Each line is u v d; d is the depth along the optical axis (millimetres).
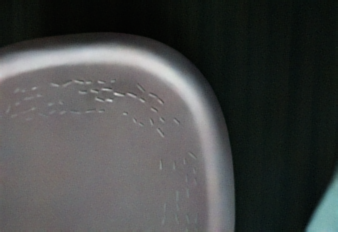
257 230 263
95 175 202
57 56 196
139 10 256
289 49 250
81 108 199
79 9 260
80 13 260
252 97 255
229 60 254
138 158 199
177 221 200
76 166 203
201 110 191
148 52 190
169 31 256
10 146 205
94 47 193
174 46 257
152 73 194
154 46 190
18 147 205
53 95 200
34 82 201
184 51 256
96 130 200
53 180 205
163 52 190
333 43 247
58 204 206
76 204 205
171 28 256
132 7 257
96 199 203
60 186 205
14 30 266
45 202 206
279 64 251
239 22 251
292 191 258
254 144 258
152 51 190
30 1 263
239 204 262
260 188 260
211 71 256
